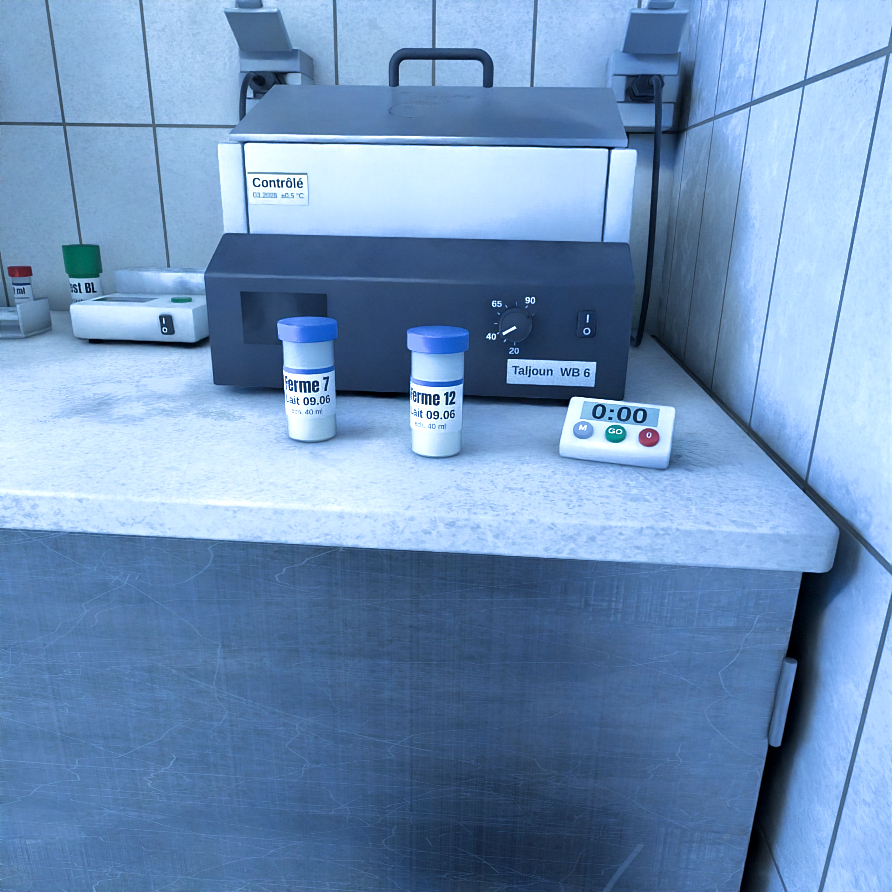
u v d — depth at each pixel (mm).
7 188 976
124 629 464
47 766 507
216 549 440
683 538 388
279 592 446
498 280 564
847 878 393
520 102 652
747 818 472
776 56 558
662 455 459
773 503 415
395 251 592
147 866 530
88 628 466
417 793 488
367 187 596
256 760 490
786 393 509
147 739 492
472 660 450
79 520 414
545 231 596
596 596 429
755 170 595
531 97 663
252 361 600
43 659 477
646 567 420
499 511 397
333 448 490
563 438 478
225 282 580
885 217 384
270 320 587
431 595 438
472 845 499
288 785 495
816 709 440
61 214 981
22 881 546
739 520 392
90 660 474
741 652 433
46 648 474
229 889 531
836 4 456
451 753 475
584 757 467
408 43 880
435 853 504
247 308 585
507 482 438
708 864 487
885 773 360
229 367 603
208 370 696
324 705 471
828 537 381
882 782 363
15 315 818
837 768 410
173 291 866
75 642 470
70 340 821
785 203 527
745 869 547
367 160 589
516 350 579
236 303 585
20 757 506
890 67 386
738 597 422
